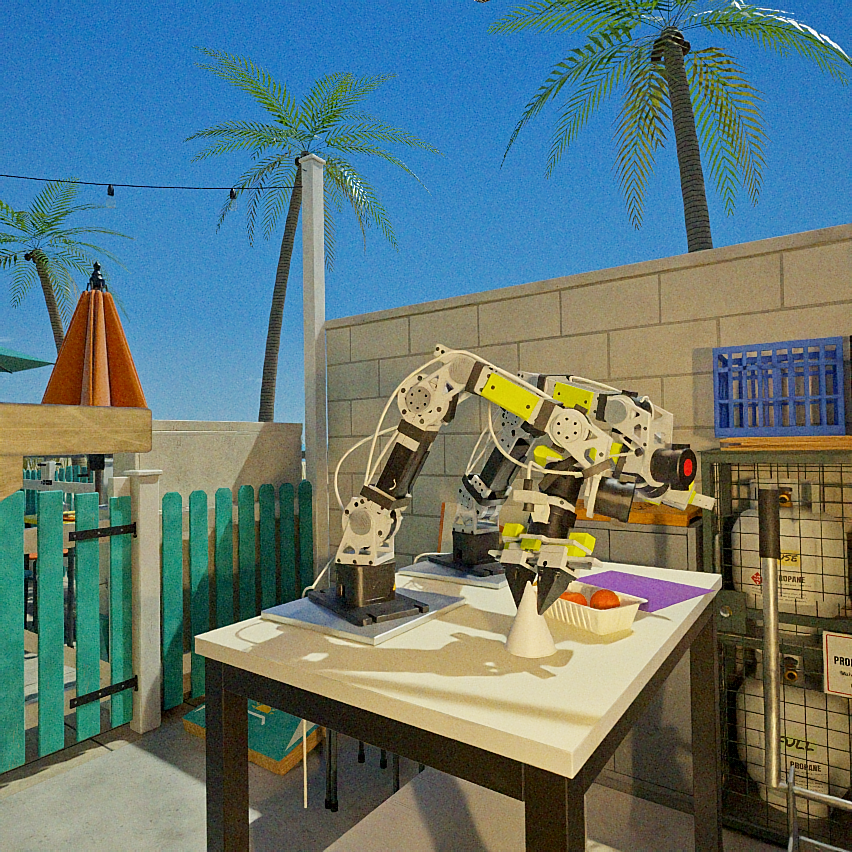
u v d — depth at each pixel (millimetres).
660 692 1880
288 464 3210
